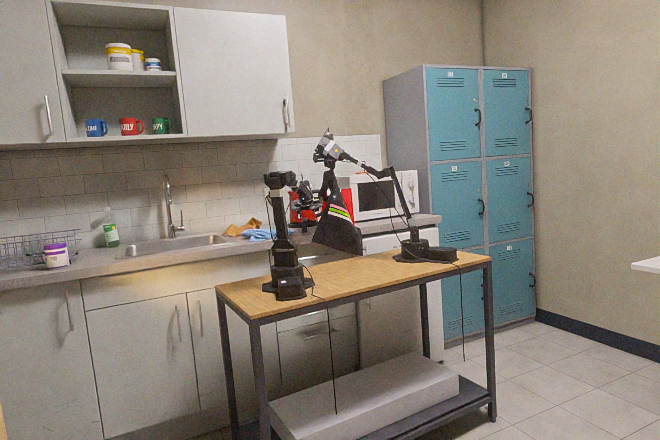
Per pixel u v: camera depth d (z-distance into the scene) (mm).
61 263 1718
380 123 2924
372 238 2249
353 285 1592
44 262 1764
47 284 1682
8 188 2074
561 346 2664
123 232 2301
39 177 2123
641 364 2369
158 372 1883
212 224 2496
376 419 1722
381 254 2101
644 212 2351
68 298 1679
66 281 1708
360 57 2822
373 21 2842
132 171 2297
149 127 2292
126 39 2214
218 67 2130
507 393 2188
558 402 2074
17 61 1788
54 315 1700
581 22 2541
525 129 2882
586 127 2591
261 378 1380
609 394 2107
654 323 2374
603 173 2531
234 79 2167
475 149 2712
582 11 2527
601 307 2643
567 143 2716
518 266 2954
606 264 2581
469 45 3193
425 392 1842
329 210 2097
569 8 2597
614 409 1984
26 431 1690
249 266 2019
